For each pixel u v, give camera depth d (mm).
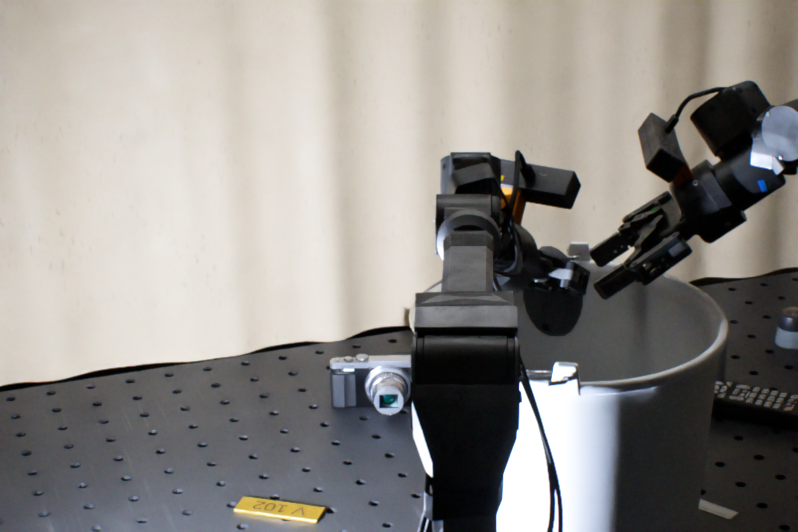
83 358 2375
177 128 2288
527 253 1750
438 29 2363
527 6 2387
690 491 1824
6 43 2187
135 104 2269
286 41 2300
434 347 1383
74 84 2242
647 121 1876
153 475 2128
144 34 2236
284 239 2401
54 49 2218
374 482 2105
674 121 1839
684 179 1836
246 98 2313
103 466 2150
